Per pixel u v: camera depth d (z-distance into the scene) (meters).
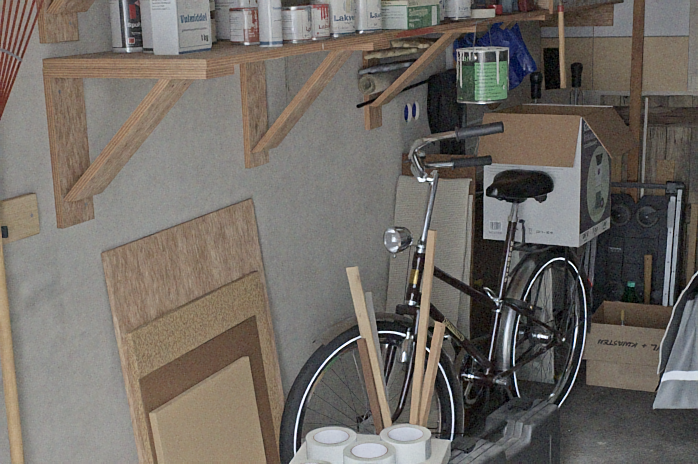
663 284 5.015
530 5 3.907
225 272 2.819
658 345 4.095
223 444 2.695
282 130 2.907
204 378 2.672
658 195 5.126
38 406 2.265
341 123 3.434
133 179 2.501
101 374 2.442
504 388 3.538
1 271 2.037
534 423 3.280
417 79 3.963
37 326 2.246
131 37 2.315
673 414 3.974
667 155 5.124
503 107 4.866
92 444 2.430
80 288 2.359
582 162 3.627
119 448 2.518
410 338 3.115
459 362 3.519
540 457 3.331
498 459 3.092
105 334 2.446
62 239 2.298
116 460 2.511
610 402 4.101
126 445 2.541
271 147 2.952
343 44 2.557
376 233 3.725
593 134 3.705
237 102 2.879
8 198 2.141
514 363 3.703
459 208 3.734
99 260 2.410
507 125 3.687
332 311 3.460
